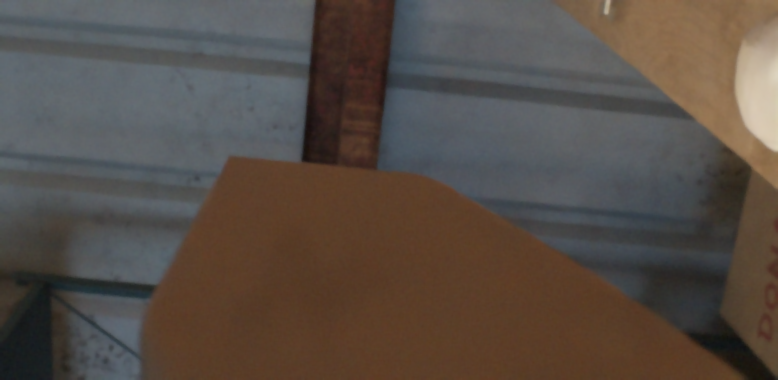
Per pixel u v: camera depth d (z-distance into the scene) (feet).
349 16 6.333
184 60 6.493
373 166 6.038
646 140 6.675
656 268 7.020
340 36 6.380
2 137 6.626
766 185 5.449
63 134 6.622
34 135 6.623
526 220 6.974
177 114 6.578
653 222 7.002
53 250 6.952
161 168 6.752
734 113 2.139
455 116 6.600
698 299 7.112
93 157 6.683
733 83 2.158
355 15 5.685
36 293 5.942
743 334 5.561
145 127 6.615
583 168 6.737
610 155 6.705
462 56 6.456
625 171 6.747
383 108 5.932
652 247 6.958
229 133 6.629
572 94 6.635
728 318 5.801
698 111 2.368
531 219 6.982
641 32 2.907
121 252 6.941
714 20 2.307
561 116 6.604
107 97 6.541
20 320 5.625
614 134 6.650
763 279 5.360
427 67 6.586
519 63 6.473
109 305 7.166
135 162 6.698
